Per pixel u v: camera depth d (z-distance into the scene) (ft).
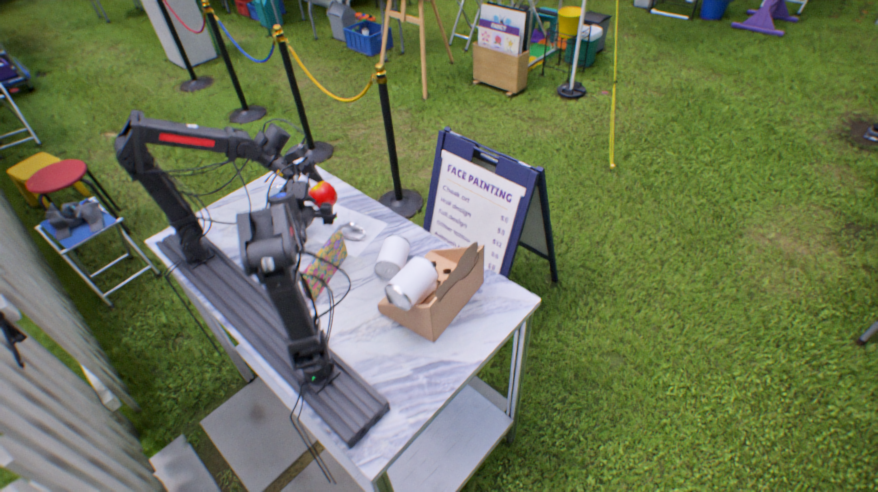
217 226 5.046
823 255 8.092
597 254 8.412
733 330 7.136
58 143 12.350
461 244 6.678
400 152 11.150
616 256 8.319
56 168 8.809
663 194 9.414
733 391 6.404
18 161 11.881
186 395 6.849
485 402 5.756
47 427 3.762
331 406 3.347
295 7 19.212
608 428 6.136
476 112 12.232
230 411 6.656
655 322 7.290
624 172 10.085
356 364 3.731
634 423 6.195
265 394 6.813
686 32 15.060
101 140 12.317
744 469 5.732
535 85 13.058
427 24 16.918
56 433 3.843
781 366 6.588
